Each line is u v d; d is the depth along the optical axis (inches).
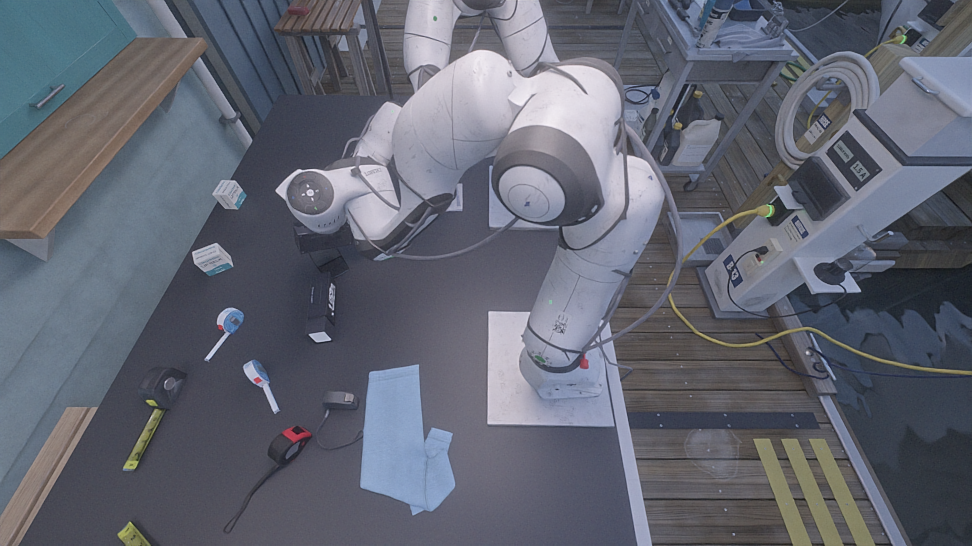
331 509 30.20
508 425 33.59
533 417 33.56
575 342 21.92
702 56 61.70
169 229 62.44
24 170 38.30
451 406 34.78
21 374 42.44
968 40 47.58
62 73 44.73
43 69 42.89
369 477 30.84
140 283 57.12
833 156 48.05
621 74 121.92
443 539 29.11
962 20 46.75
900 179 41.92
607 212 15.30
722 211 87.65
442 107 14.81
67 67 45.29
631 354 67.68
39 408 43.94
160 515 29.94
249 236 46.25
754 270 60.87
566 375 32.09
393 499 30.60
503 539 29.11
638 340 69.23
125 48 52.71
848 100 55.29
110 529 29.42
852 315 125.26
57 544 28.87
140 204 57.16
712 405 62.64
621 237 16.00
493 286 42.22
